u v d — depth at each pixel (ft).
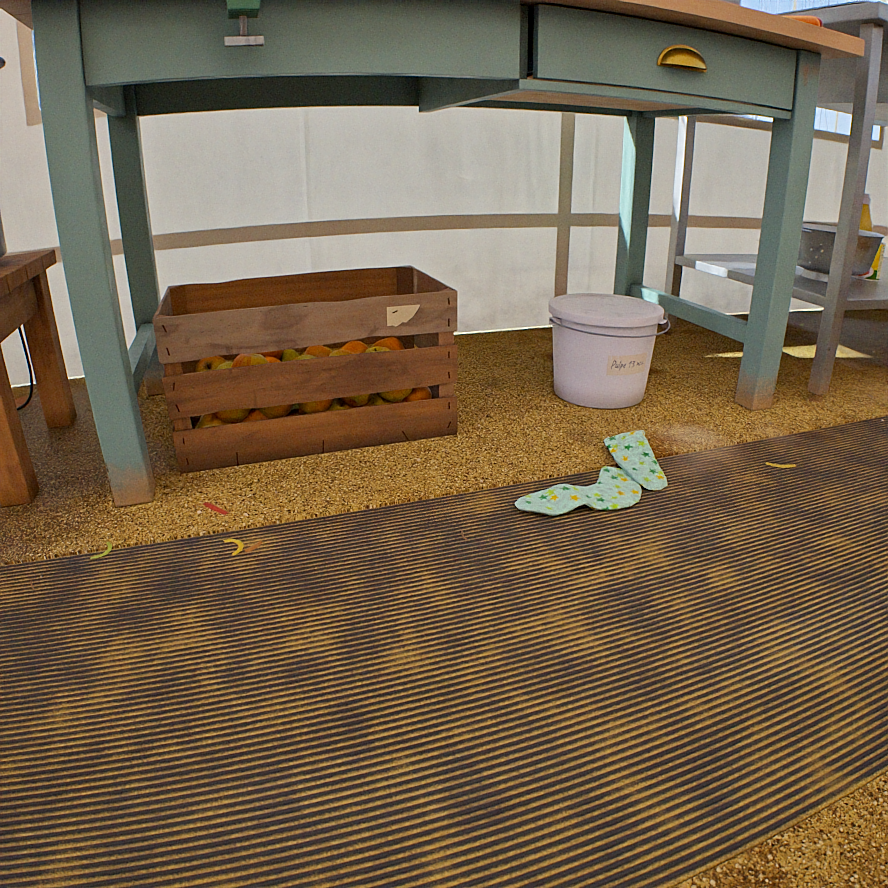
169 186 4.707
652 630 2.293
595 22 2.882
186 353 3.184
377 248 5.487
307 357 3.982
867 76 3.464
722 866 1.429
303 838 1.539
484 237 5.758
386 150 5.166
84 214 2.504
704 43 3.098
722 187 6.336
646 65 3.057
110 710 1.904
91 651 2.151
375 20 2.594
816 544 2.770
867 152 3.687
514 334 6.037
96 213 2.522
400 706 1.979
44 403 3.950
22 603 2.374
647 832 1.544
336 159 5.055
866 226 5.526
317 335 3.381
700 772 1.716
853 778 1.633
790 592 2.471
